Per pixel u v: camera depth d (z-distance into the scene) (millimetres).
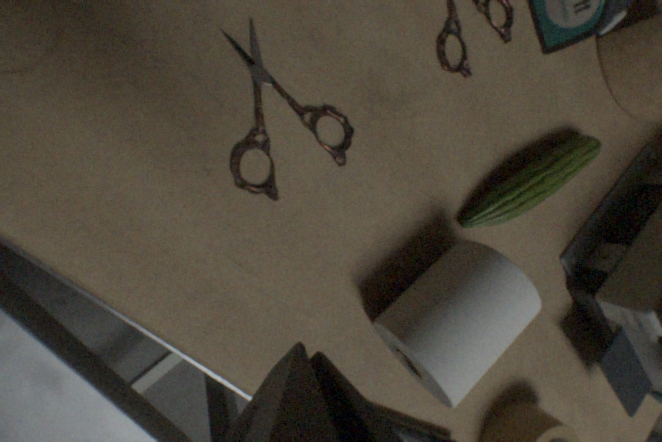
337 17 261
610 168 416
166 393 1093
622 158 424
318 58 259
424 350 236
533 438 339
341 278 286
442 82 306
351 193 281
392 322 257
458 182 325
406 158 299
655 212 401
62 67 199
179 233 233
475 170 332
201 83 229
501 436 357
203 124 232
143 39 213
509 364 380
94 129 208
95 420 320
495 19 322
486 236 347
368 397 309
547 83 358
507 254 361
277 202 258
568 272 400
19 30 190
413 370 278
